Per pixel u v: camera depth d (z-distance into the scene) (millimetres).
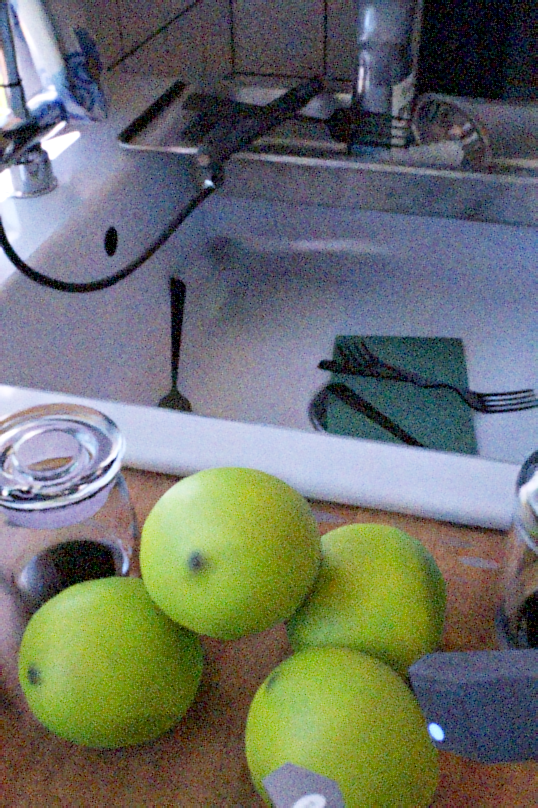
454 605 450
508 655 262
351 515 500
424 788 331
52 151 872
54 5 760
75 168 839
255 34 1621
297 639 387
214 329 954
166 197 930
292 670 344
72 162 850
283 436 530
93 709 352
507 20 1501
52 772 383
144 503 510
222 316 974
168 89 972
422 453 516
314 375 891
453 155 855
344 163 819
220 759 386
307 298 1002
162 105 947
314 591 383
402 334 944
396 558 386
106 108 831
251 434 532
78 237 762
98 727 355
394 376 823
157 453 522
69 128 918
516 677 251
